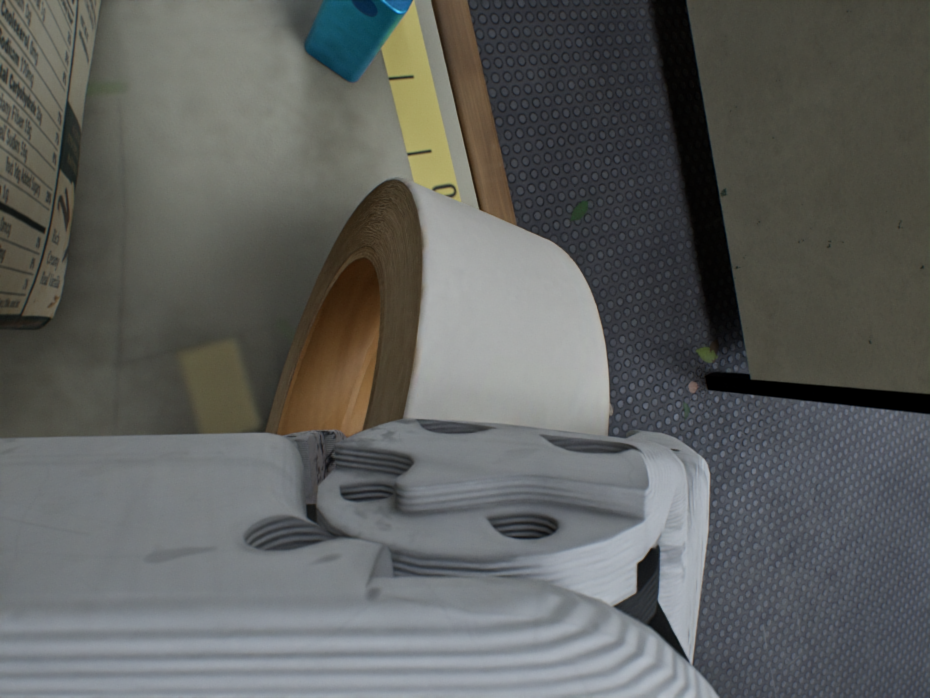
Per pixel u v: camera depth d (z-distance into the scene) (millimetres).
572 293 113
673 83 1439
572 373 102
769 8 1121
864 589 1849
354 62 180
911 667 1979
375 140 198
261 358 184
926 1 912
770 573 1651
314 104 189
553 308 107
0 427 156
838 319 1170
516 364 97
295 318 188
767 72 1158
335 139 192
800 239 1193
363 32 164
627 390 1405
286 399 169
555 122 1293
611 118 1360
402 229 112
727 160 1288
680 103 1451
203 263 176
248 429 183
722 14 1207
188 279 174
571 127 1312
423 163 205
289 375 173
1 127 92
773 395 1350
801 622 1717
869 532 1851
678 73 1445
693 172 1477
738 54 1200
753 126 1214
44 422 160
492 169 217
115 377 167
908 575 1955
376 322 166
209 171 176
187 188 173
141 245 169
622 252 1386
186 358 174
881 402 1140
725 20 1204
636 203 1400
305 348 168
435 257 98
